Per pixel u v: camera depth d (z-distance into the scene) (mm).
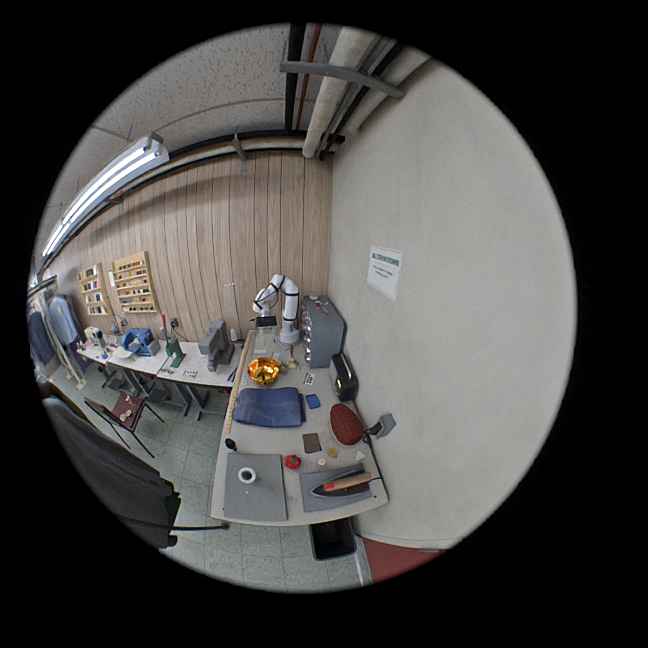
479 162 101
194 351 1313
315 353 999
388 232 505
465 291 230
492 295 161
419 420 329
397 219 440
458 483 108
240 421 659
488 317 172
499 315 146
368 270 683
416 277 394
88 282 881
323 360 1031
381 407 548
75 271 750
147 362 1049
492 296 162
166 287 1209
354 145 593
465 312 232
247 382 913
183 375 1024
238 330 1472
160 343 1334
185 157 656
